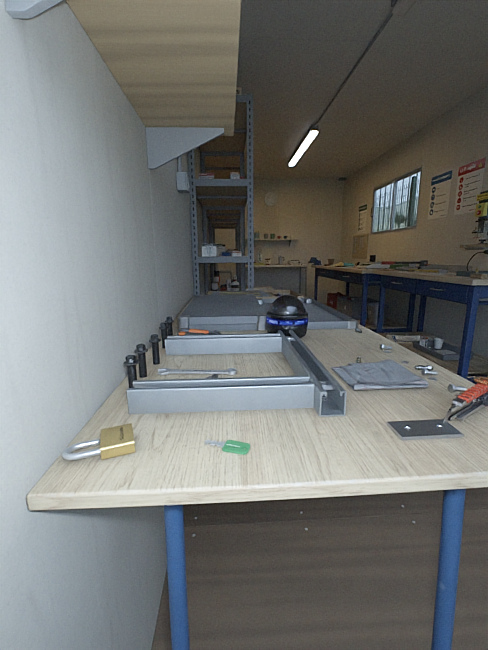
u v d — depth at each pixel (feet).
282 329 2.934
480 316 8.310
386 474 1.134
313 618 2.893
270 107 9.077
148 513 2.718
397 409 1.613
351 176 16.712
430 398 1.731
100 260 1.814
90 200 1.692
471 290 6.386
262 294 5.861
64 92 1.425
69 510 1.398
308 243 18.405
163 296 3.574
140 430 1.443
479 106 8.125
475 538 3.689
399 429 1.398
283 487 1.092
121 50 1.791
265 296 5.609
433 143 10.016
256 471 1.160
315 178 17.556
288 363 2.328
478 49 6.456
